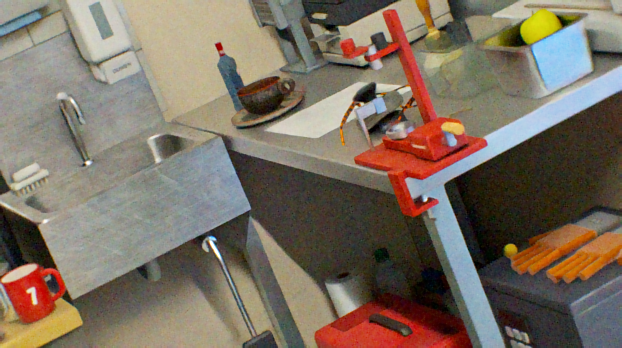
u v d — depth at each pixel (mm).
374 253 3918
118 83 3696
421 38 3583
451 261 2771
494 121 2806
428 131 2676
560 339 3051
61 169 3666
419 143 2683
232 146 3431
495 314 3259
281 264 3921
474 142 2689
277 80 3416
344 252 3983
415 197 2709
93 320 3754
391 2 3522
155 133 3673
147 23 3726
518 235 3902
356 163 2868
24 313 3159
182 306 3835
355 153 2940
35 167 3602
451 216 2762
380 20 3517
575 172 3512
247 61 3831
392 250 4033
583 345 2973
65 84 3648
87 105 3673
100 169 3619
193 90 3787
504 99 2908
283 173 3897
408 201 2699
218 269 3860
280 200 3902
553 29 2871
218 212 3449
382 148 2854
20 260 3464
